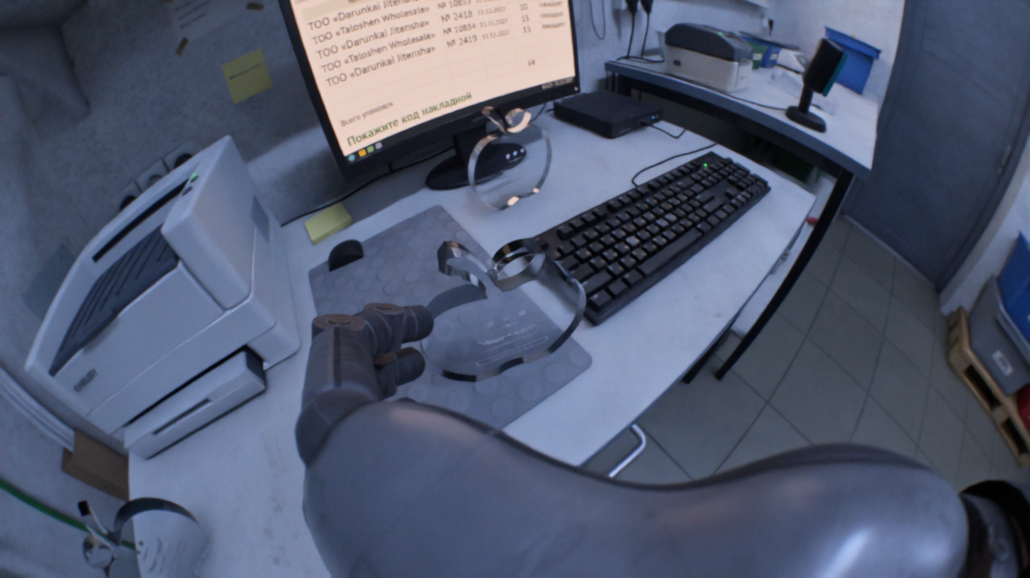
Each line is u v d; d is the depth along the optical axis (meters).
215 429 0.266
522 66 0.476
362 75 0.350
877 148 1.069
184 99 0.331
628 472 0.822
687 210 0.402
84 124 0.205
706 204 0.408
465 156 0.548
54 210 0.208
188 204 0.200
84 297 0.213
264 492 0.222
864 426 0.676
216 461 0.239
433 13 0.353
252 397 0.298
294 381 0.312
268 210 0.461
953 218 0.699
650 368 0.286
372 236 0.466
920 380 0.665
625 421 0.256
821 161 0.434
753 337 0.772
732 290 0.333
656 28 0.802
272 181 0.520
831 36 0.728
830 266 1.210
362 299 0.381
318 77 0.318
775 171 1.254
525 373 0.296
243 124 0.428
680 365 0.283
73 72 0.140
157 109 0.304
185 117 0.349
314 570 0.175
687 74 0.609
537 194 0.499
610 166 0.541
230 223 0.278
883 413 0.669
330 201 0.572
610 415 0.262
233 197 0.313
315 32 0.285
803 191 0.455
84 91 0.177
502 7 0.399
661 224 0.387
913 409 0.608
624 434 0.905
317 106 0.336
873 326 0.928
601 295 0.325
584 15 0.663
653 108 0.645
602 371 0.292
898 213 1.080
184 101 0.333
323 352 0.068
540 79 0.508
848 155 0.362
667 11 0.779
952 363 0.592
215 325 0.253
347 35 0.310
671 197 0.428
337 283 0.406
